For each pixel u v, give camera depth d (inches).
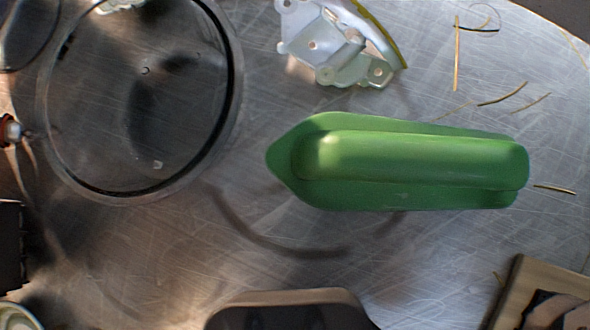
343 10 10.10
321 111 11.38
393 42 10.43
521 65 10.66
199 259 11.55
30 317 11.25
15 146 12.83
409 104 11.06
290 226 11.26
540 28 10.63
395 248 10.81
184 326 11.46
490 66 10.80
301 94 11.50
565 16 43.58
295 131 10.00
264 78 11.68
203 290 11.46
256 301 4.30
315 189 9.83
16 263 11.22
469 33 10.95
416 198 9.48
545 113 10.46
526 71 10.63
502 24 10.82
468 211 10.60
